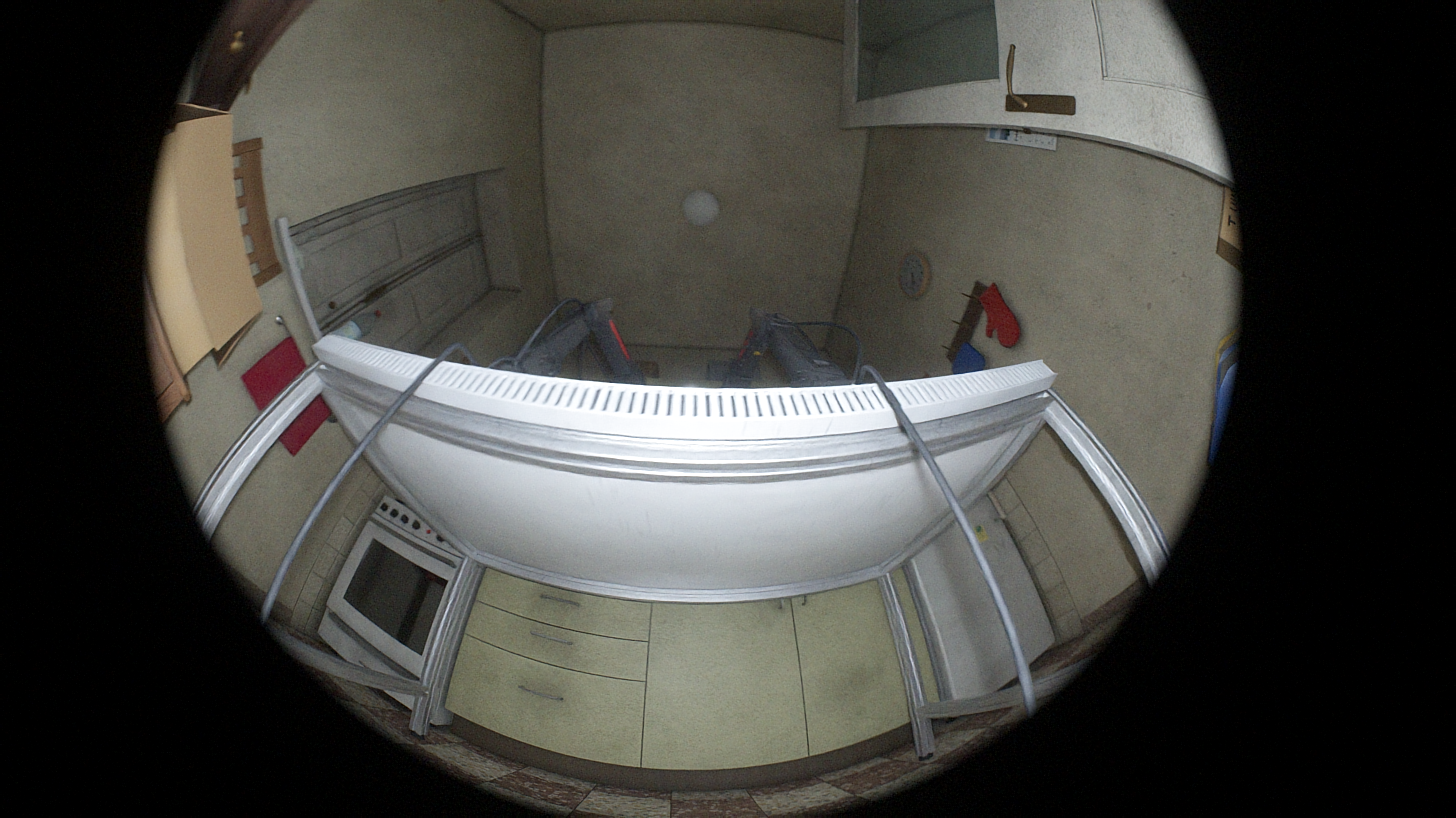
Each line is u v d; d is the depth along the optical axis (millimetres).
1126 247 364
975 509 786
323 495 91
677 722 287
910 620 492
